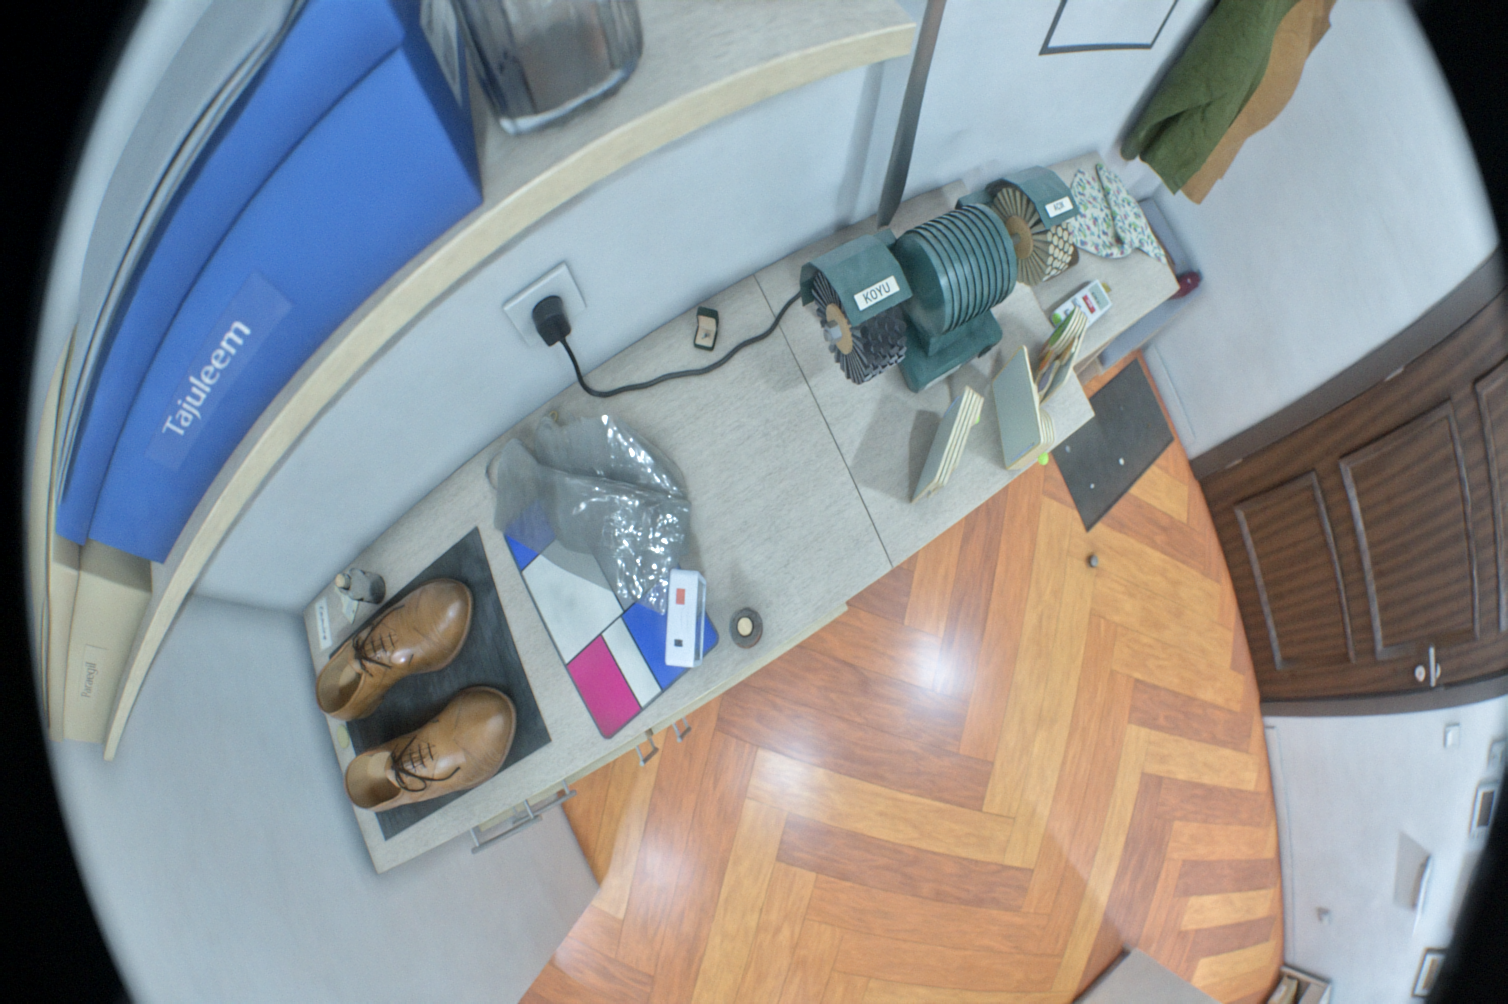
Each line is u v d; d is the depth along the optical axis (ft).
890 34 0.695
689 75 0.651
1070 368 2.024
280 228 0.379
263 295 0.418
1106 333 2.696
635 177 1.565
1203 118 2.129
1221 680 5.008
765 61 0.658
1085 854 4.677
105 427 0.215
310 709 1.950
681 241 1.981
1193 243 4.159
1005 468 2.326
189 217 0.231
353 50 0.292
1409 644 2.088
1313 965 3.255
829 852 4.691
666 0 0.688
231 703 1.334
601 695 2.114
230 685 1.363
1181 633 5.103
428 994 1.802
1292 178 2.491
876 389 2.366
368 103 0.364
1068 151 2.832
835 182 2.159
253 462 0.557
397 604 2.002
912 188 2.488
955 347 2.273
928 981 4.444
